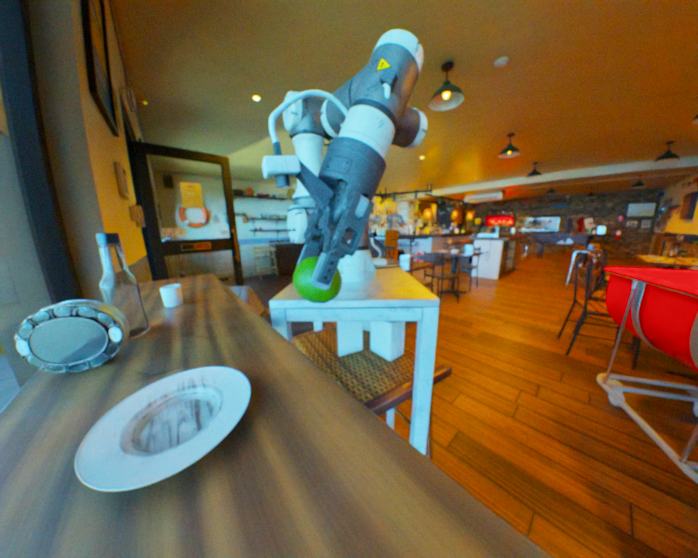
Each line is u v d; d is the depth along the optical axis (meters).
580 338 2.142
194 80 1.819
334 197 0.253
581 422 1.199
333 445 0.154
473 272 5.179
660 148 3.363
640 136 2.967
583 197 8.285
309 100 0.434
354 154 0.223
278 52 1.589
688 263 2.225
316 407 0.190
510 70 1.804
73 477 0.125
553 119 2.642
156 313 0.432
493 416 1.291
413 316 0.416
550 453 1.041
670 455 0.836
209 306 0.469
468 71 1.838
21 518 0.100
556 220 11.553
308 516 0.113
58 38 0.482
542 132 3.035
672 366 1.604
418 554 0.096
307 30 1.410
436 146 3.649
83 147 0.564
